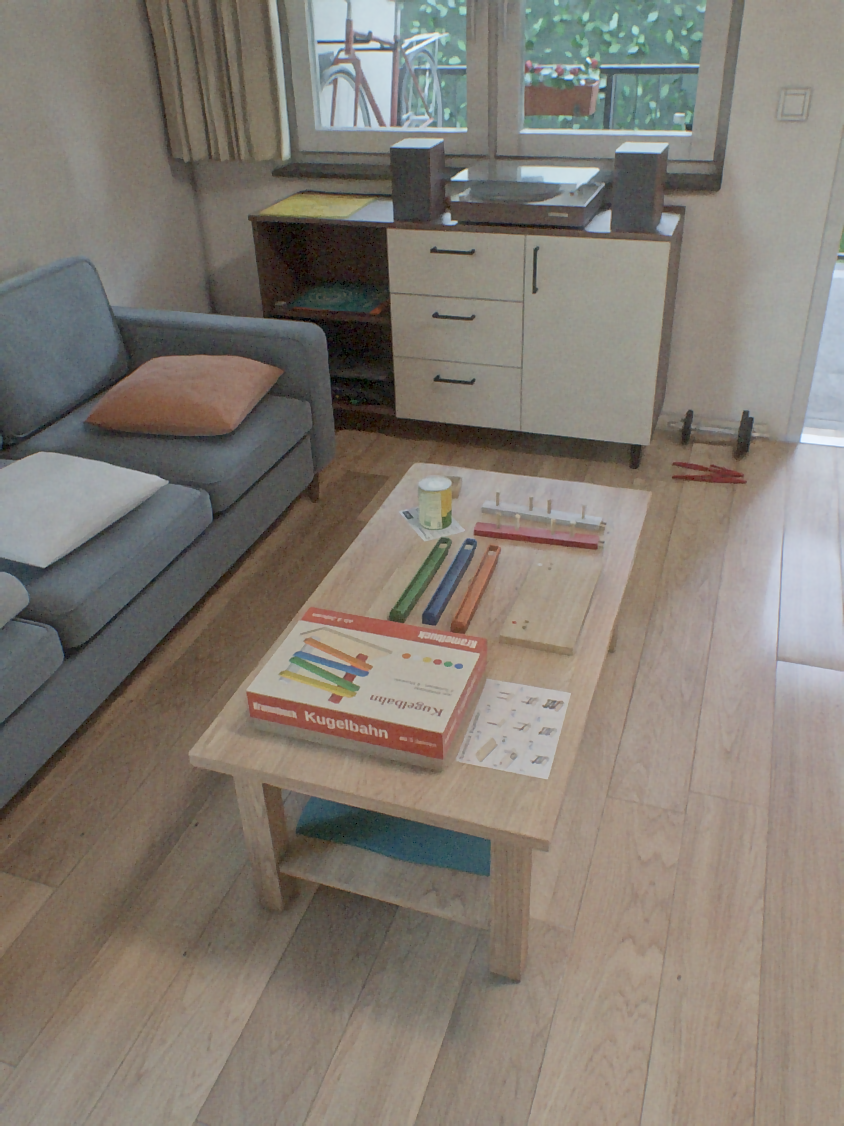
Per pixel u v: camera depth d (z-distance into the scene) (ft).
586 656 5.581
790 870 5.897
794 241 9.955
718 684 7.428
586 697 5.270
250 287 12.389
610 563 6.434
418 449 11.235
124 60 10.307
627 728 7.036
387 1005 5.217
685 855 6.022
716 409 11.158
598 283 9.493
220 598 8.681
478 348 10.283
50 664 6.009
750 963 5.362
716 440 11.176
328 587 6.296
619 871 5.933
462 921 5.218
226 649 8.021
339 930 5.637
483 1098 4.772
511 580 6.296
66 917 5.778
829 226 9.785
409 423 11.883
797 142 9.482
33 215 9.375
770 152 9.606
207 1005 5.251
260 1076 4.906
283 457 8.966
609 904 5.728
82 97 9.780
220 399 8.106
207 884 5.951
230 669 7.788
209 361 8.626
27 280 8.368
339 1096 4.803
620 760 6.757
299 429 8.919
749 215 9.970
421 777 4.790
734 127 9.598
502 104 10.617
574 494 7.285
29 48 9.007
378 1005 5.219
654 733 6.981
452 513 7.094
